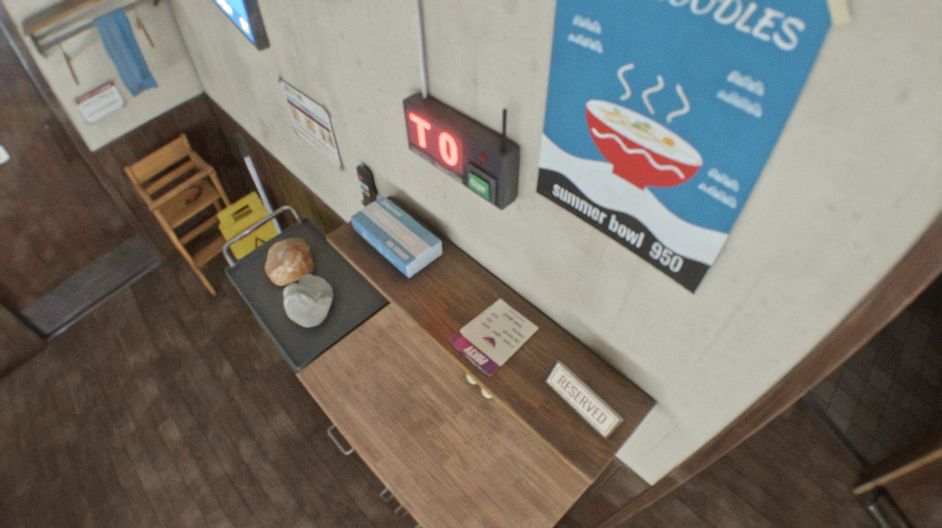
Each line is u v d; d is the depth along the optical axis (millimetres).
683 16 422
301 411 2164
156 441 2043
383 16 803
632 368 859
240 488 1917
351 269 1707
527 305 1002
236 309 2552
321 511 1865
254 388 2240
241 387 2243
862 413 2016
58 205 2131
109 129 2101
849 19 309
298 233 1832
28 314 2265
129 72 1841
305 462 2004
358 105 1082
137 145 2263
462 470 1184
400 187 1169
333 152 1368
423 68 790
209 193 2420
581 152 643
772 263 510
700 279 605
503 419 1272
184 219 2304
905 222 362
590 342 920
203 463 1985
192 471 1957
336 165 1428
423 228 1085
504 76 675
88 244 2377
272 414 2152
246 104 1849
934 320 2333
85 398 2175
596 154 624
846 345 472
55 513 1770
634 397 859
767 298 542
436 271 1067
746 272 547
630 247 677
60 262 2290
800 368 543
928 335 2270
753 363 617
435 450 1220
